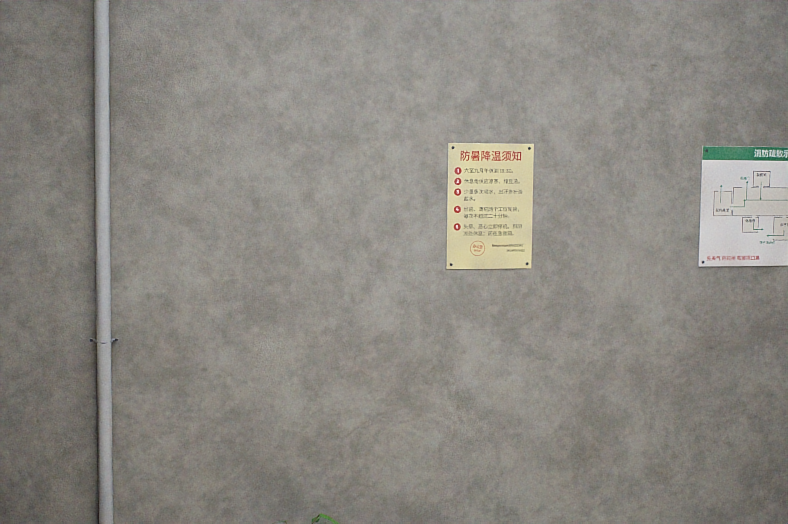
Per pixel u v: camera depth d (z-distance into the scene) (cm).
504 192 325.5
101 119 299.3
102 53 297.9
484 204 324.7
